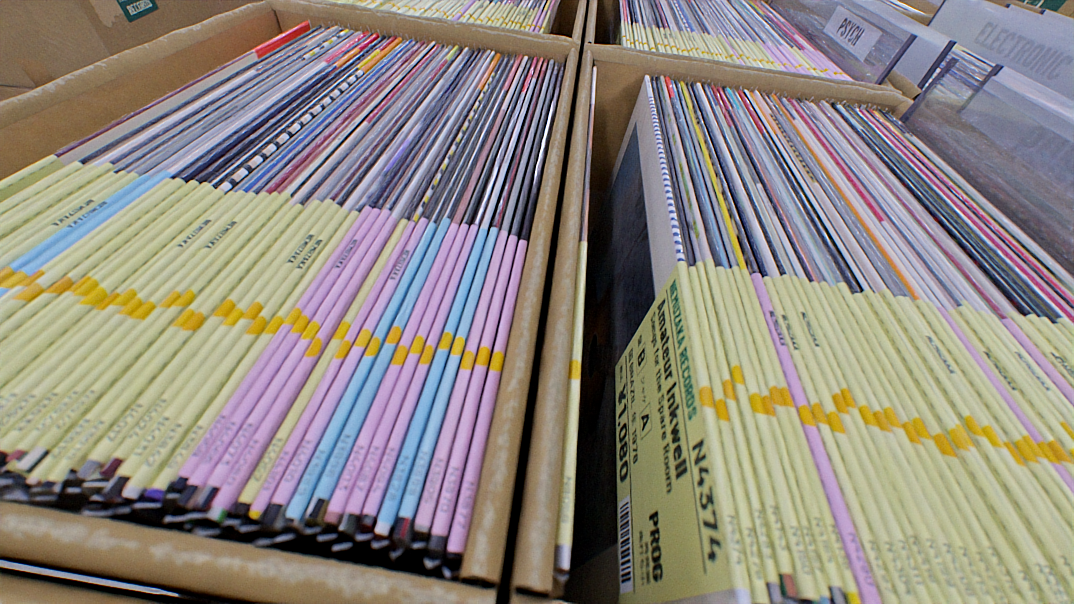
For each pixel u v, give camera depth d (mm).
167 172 167
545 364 115
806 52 389
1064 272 180
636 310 203
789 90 301
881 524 99
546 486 88
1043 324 155
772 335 140
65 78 191
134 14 823
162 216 150
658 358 159
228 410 103
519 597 80
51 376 104
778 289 154
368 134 206
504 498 88
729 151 231
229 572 74
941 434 119
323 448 98
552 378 107
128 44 818
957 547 98
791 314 145
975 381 133
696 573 103
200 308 123
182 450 96
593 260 366
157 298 124
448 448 102
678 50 353
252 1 1632
